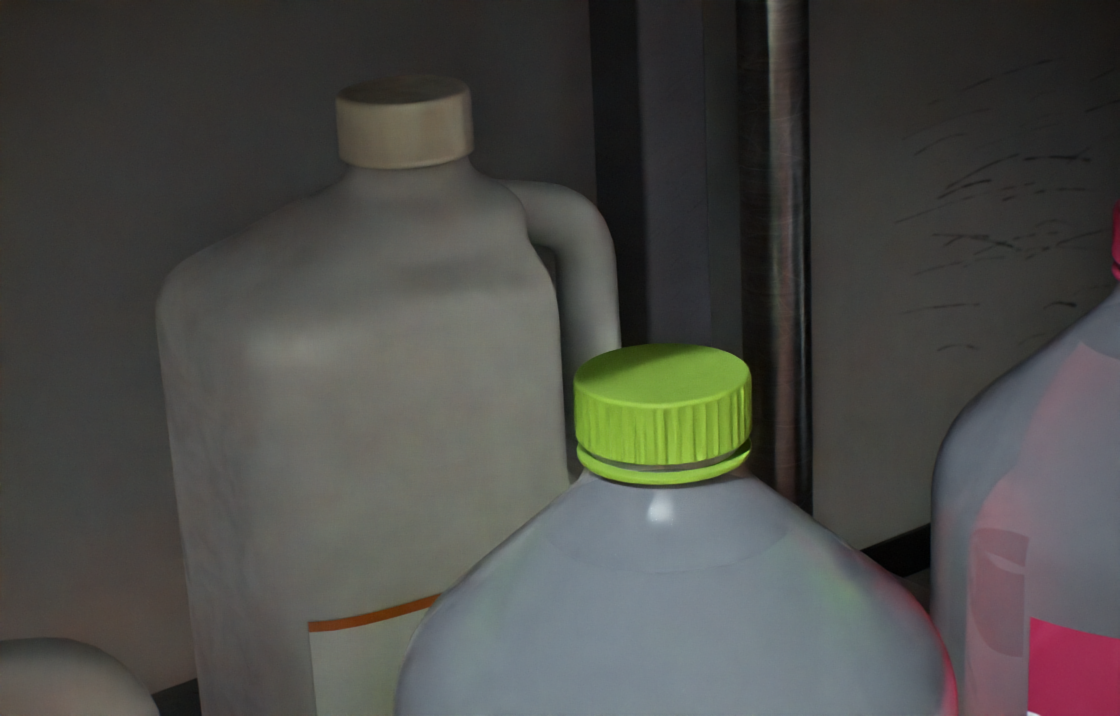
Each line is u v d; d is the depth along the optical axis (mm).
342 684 779
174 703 977
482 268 770
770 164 1180
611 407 552
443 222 773
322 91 1095
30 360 1044
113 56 1028
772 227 1192
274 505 758
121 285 1061
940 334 1392
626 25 1053
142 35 1033
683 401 548
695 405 548
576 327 848
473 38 1137
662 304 1099
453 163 785
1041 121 1393
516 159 1172
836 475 1372
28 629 1081
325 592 766
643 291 1095
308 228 782
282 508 757
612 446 556
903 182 1338
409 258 763
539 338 775
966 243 1383
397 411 755
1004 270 1410
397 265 761
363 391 747
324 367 739
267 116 1081
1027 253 1418
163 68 1043
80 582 1090
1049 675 664
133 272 1063
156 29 1036
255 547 772
